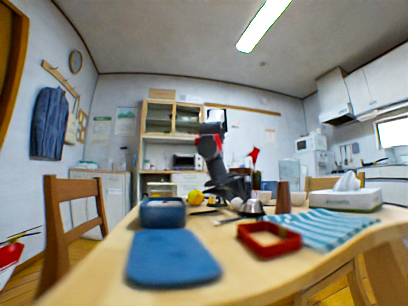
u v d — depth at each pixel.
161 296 0.109
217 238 0.281
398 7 1.100
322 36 1.347
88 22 1.144
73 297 0.091
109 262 0.154
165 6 1.156
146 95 2.325
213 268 0.154
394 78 1.190
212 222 0.392
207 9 1.251
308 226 0.288
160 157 2.257
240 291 0.122
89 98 1.987
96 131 2.059
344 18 1.106
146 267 0.145
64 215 1.296
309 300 0.643
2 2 0.811
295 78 2.457
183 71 2.402
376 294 0.276
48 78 0.976
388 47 1.392
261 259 0.190
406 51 1.163
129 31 1.427
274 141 2.820
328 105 2.179
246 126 2.704
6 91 0.762
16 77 0.787
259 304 0.114
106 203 1.613
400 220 0.219
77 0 0.994
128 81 2.271
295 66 2.130
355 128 1.944
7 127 0.749
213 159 0.505
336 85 1.949
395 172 1.083
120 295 0.097
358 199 0.300
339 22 1.138
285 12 1.156
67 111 1.329
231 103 2.686
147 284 0.117
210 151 0.461
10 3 0.822
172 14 1.290
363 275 0.778
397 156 1.326
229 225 0.363
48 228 0.287
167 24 1.436
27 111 0.841
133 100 2.263
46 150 1.018
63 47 1.082
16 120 0.789
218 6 1.206
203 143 0.468
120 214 1.641
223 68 2.341
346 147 2.153
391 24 1.196
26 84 0.833
